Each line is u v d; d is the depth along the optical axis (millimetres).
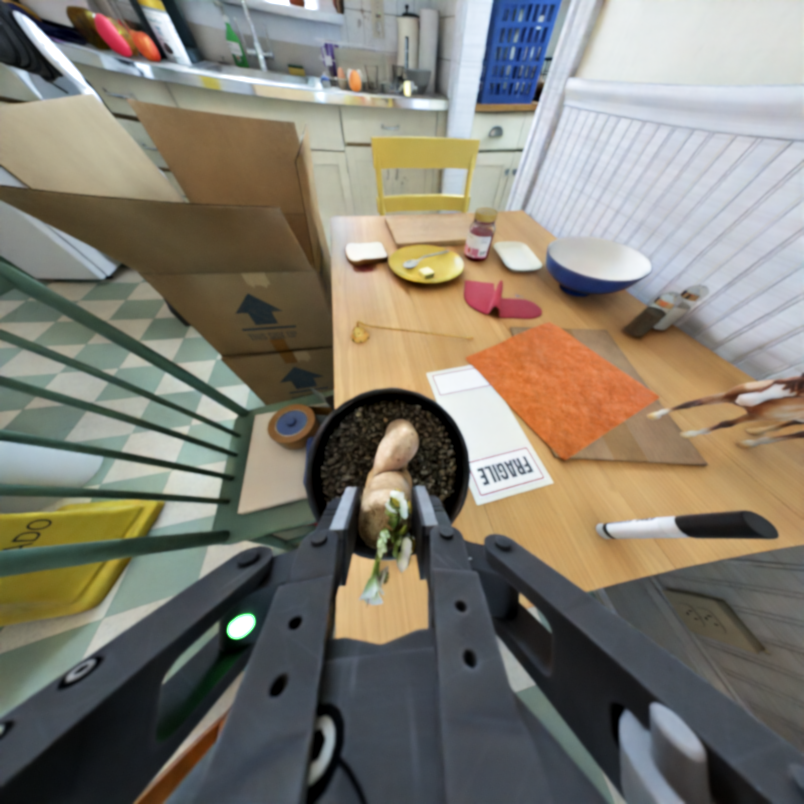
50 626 767
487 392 395
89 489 356
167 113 722
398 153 835
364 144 1518
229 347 845
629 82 583
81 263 1616
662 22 538
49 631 762
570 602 59
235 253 580
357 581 245
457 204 961
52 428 1113
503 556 72
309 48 1564
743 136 443
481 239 616
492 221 592
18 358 1328
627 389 403
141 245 534
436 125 1521
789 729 524
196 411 1186
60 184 538
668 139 528
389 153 826
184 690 57
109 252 550
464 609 52
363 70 1443
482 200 1807
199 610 54
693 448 347
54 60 952
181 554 858
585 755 665
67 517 745
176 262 593
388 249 687
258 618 65
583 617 56
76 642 748
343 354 433
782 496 320
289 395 1111
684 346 483
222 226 499
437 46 1454
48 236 1502
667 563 269
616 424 362
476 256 651
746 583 517
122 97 1245
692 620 599
